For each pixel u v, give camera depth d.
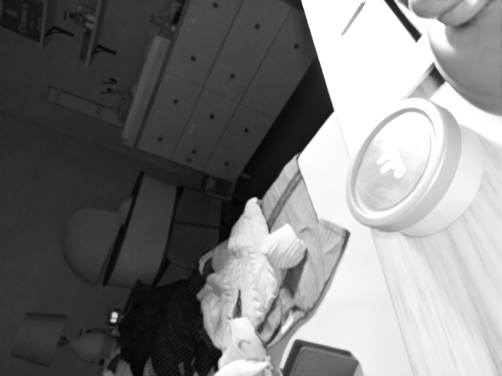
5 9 2.361
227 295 0.800
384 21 0.265
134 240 2.240
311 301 0.527
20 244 2.401
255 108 2.408
